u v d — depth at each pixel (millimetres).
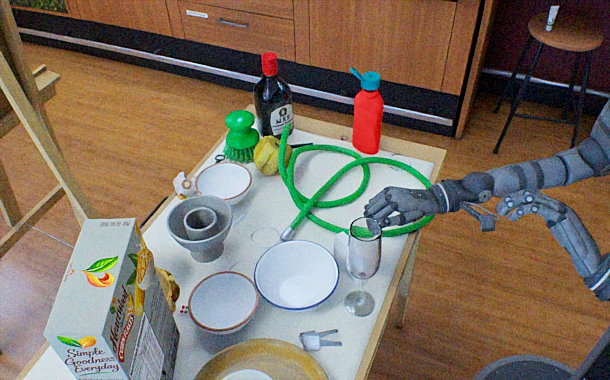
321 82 2776
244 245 1081
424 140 2670
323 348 909
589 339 1831
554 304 1945
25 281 2074
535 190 795
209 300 963
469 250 2144
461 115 2568
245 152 1257
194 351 910
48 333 584
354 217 1132
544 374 1519
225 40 2810
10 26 1272
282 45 2681
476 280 2035
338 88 2757
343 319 949
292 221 1127
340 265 1027
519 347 1822
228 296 975
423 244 2172
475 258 2113
